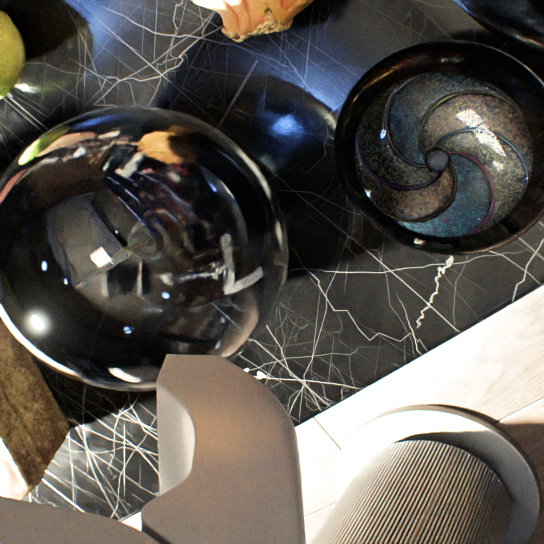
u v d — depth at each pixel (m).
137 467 0.473
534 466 1.316
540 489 1.317
